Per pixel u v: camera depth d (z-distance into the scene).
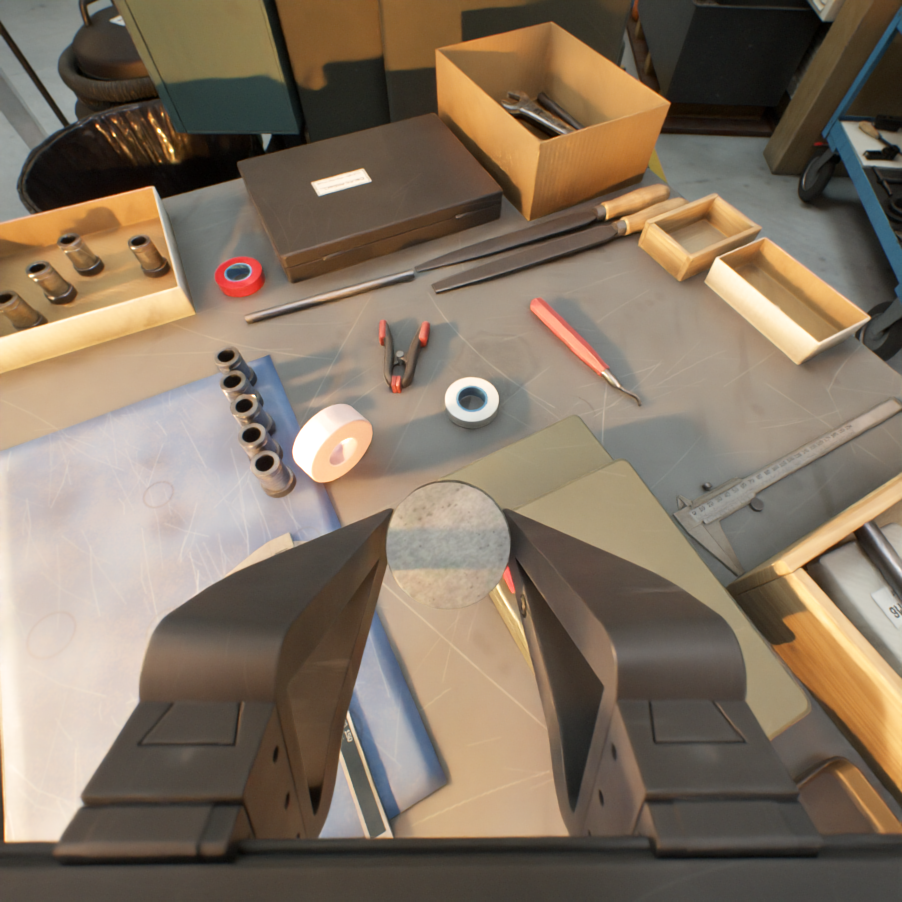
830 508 0.431
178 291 0.510
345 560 0.097
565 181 0.604
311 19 0.871
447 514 0.120
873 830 0.315
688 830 0.055
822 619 0.315
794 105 2.027
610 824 0.070
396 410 0.479
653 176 0.681
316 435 0.386
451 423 0.472
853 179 1.699
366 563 0.113
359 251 0.571
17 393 0.486
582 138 0.563
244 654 0.067
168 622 0.070
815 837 0.054
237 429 0.465
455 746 0.339
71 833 0.053
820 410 0.484
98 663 0.361
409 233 0.583
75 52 1.199
